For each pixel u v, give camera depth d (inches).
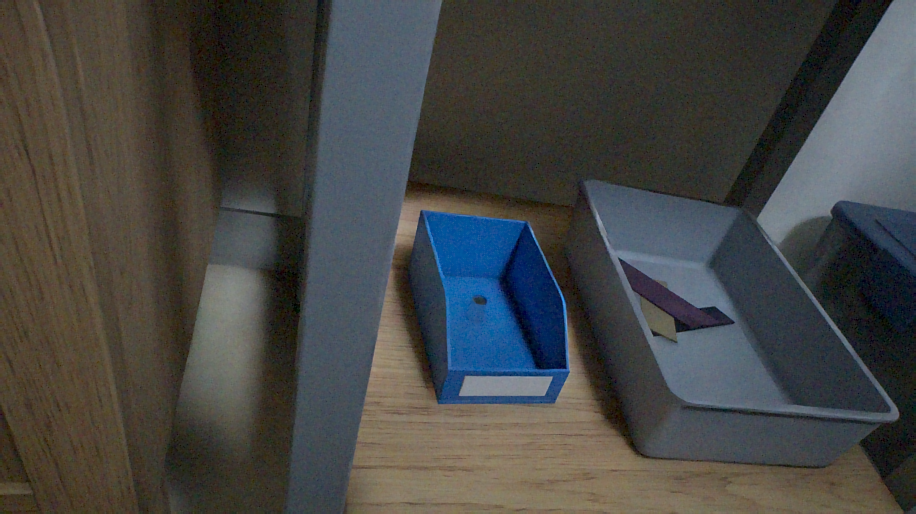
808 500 20.71
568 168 31.46
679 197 26.99
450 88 27.66
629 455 19.92
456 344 21.12
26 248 10.62
